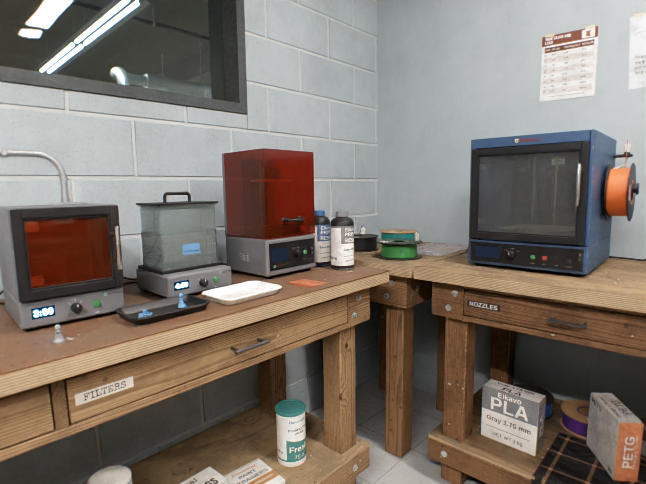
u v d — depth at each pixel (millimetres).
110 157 1380
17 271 853
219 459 1514
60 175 1272
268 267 1377
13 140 1180
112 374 872
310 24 1997
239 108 1733
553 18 1771
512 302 1376
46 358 746
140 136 1448
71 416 818
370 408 2236
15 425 748
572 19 1723
